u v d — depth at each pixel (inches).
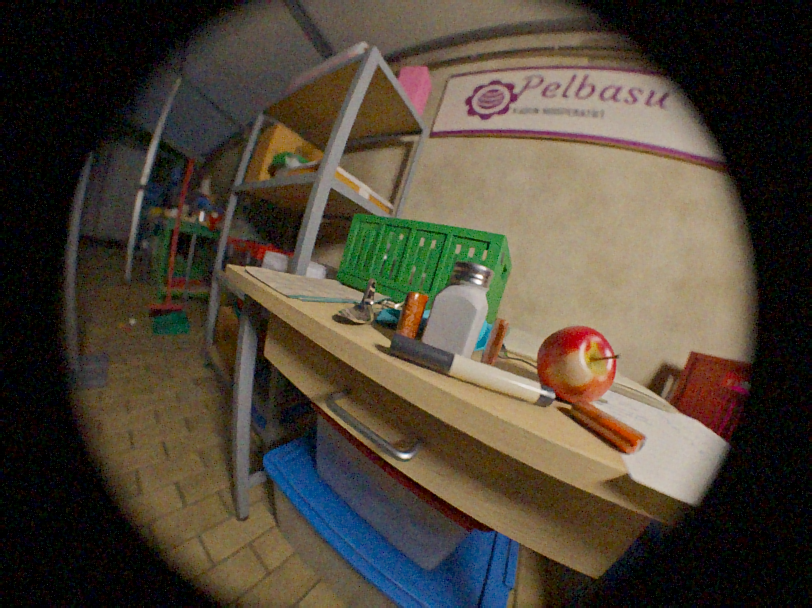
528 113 26.46
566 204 25.41
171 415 25.84
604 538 4.16
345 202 30.41
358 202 26.18
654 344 20.02
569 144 24.91
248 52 43.05
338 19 32.44
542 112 25.46
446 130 33.08
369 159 42.31
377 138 37.48
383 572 10.47
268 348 12.50
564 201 25.52
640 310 20.96
